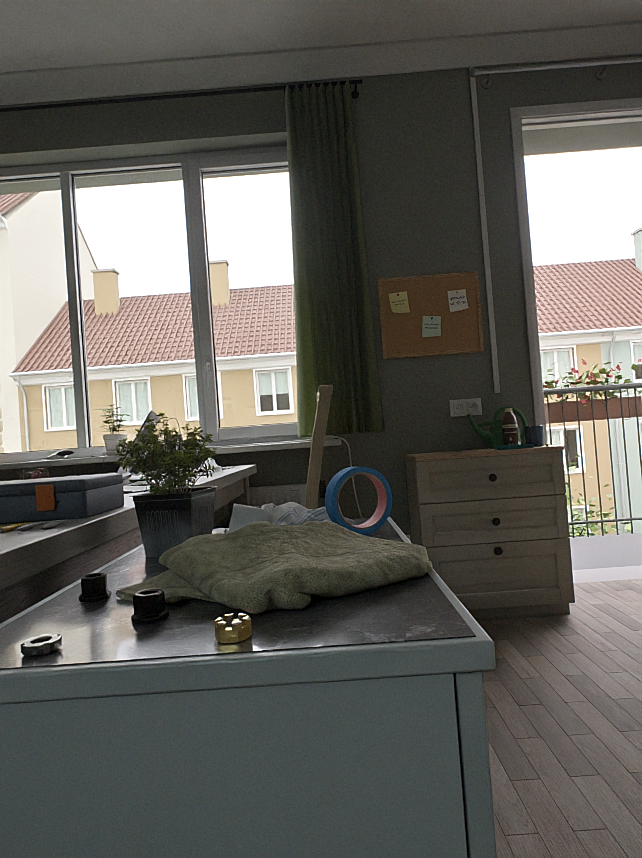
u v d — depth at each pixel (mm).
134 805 365
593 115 2777
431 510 2395
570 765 1354
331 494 773
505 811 1209
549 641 2134
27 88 2759
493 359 2729
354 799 364
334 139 2610
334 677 362
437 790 363
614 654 1974
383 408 2747
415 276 2743
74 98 2784
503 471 2399
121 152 2857
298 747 365
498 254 2754
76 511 810
